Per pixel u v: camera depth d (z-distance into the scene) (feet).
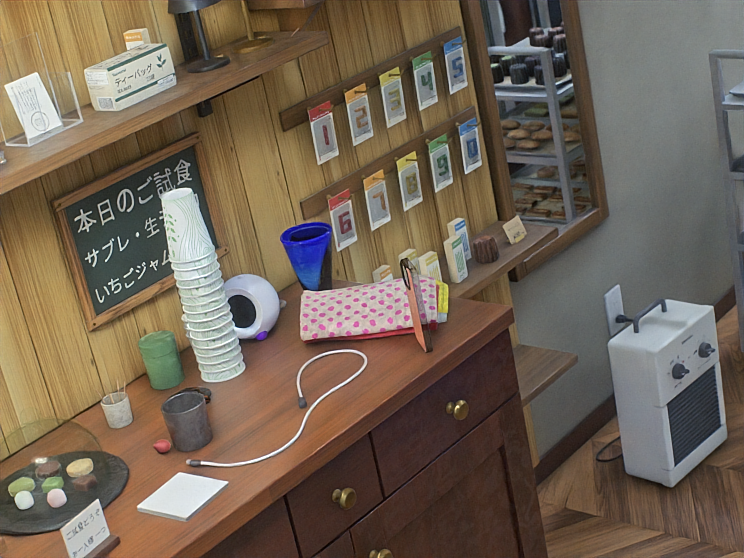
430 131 9.983
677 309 11.198
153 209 8.176
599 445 11.986
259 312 8.284
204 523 6.569
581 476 11.590
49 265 7.696
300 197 9.122
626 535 10.675
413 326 8.020
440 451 7.838
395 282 8.244
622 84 11.956
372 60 9.500
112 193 7.940
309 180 9.167
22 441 7.682
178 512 6.661
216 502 6.728
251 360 8.157
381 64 9.524
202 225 7.719
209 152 8.477
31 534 6.788
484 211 10.594
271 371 7.965
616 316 12.227
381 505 7.508
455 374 7.863
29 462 7.514
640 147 12.279
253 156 8.750
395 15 9.615
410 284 7.667
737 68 13.480
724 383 12.510
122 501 6.918
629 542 10.581
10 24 7.335
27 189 7.534
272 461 6.994
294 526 7.024
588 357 12.008
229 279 8.417
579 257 11.736
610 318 12.164
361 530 7.407
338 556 7.293
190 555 6.446
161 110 7.327
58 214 7.649
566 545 10.723
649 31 12.199
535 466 11.535
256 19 8.665
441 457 7.852
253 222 8.813
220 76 7.644
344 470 7.255
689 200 13.028
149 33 8.035
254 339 8.426
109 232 7.955
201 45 7.882
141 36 7.730
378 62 9.538
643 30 12.123
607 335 12.199
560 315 11.617
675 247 12.923
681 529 10.590
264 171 8.834
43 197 7.618
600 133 11.778
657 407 10.832
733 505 10.731
